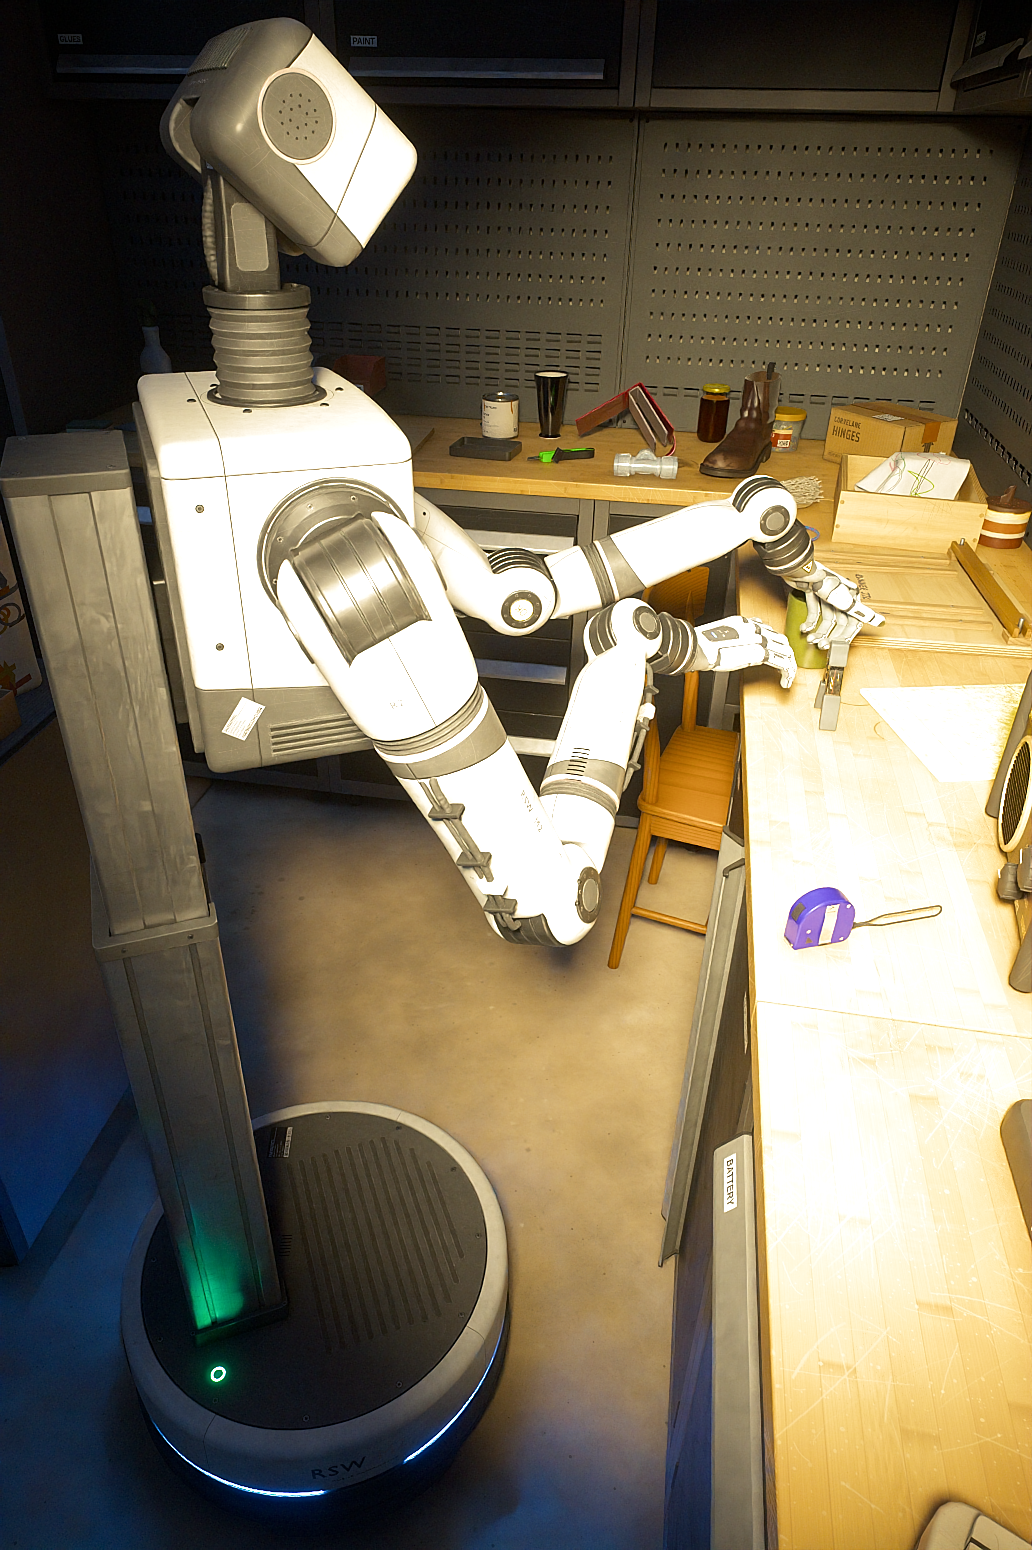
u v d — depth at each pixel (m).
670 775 2.098
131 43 2.191
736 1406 0.695
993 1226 0.670
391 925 2.369
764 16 1.975
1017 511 1.814
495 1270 1.366
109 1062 1.709
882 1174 0.703
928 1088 0.769
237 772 2.765
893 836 1.056
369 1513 1.284
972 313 2.341
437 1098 1.938
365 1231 1.413
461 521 2.281
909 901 0.964
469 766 0.732
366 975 2.224
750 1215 0.811
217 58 0.671
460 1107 1.921
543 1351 1.532
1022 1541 0.459
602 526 2.228
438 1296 1.335
